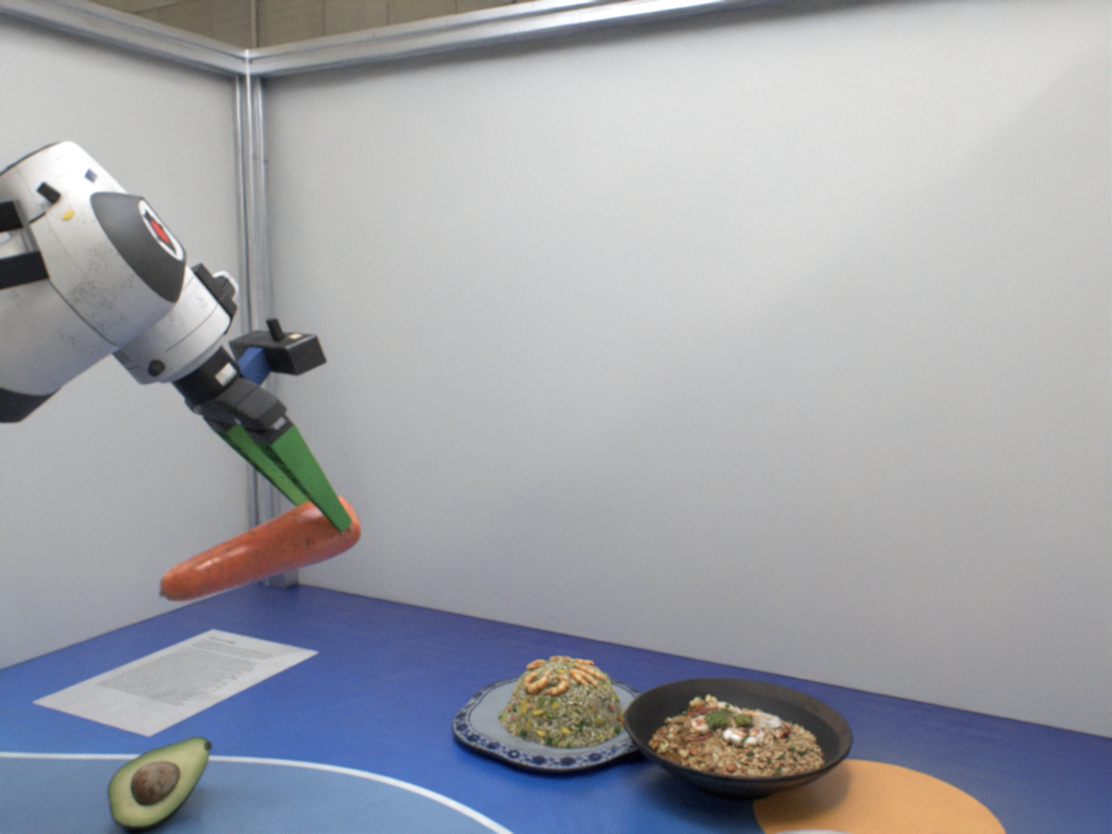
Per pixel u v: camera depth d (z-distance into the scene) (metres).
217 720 1.139
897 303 1.157
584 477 1.391
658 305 1.306
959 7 1.090
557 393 1.397
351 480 1.604
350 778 1.001
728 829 0.906
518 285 1.408
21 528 1.307
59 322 0.598
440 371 1.492
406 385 1.527
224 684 1.245
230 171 1.592
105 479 1.418
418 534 1.549
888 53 1.131
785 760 0.946
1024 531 1.118
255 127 1.583
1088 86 1.039
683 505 1.321
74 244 0.594
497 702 1.167
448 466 1.505
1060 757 1.052
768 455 1.255
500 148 1.397
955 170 1.111
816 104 1.177
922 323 1.146
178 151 1.497
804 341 1.216
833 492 1.220
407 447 1.540
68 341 0.607
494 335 1.437
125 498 1.451
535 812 0.936
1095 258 1.053
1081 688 1.107
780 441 1.245
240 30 2.506
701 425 1.295
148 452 1.482
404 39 1.419
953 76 1.101
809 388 1.220
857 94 1.153
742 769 0.923
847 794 0.971
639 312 1.320
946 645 1.174
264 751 1.061
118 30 1.347
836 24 1.155
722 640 1.315
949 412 1.143
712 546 1.307
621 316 1.334
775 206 1.215
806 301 1.209
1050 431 1.093
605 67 1.304
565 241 1.363
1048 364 1.087
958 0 1.090
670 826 0.911
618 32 1.290
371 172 1.514
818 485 1.228
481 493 1.481
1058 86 1.052
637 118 1.291
